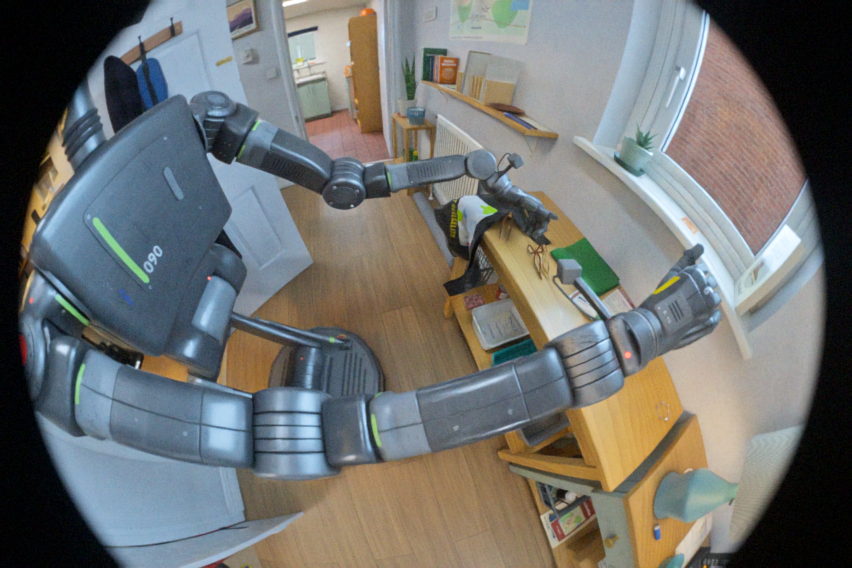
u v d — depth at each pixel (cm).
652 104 29.6
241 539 35.2
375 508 79.1
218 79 40.4
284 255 127.3
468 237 74.9
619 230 50.9
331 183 41.4
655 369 39.6
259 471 13.9
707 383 27.0
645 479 23.9
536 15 34.1
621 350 16.8
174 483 38.6
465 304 111.9
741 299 17.4
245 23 57.0
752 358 14.1
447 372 115.6
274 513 70.6
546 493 61.3
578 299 48.9
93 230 6.2
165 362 104.1
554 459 51.8
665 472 22.9
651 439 30.8
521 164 37.9
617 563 18.1
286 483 80.9
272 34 78.6
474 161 43.3
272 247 116.9
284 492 78.0
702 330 12.6
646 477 24.3
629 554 16.4
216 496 56.8
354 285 142.2
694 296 13.4
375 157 235.7
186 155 17.4
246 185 83.3
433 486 85.9
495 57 52.2
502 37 53.7
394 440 17.3
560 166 64.3
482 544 68.6
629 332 16.6
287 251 127.6
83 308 5.8
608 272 53.0
